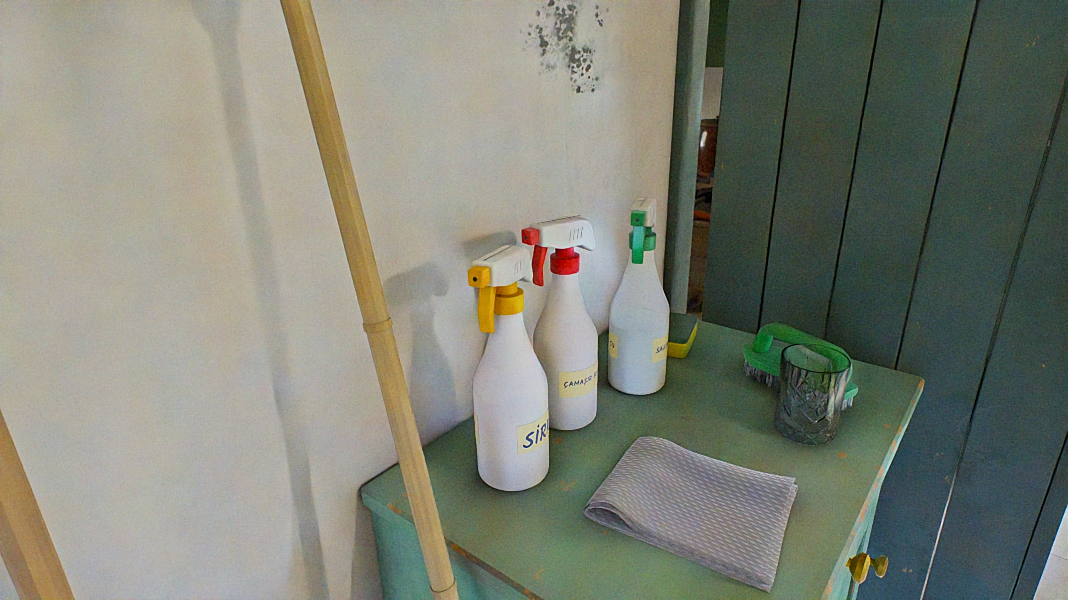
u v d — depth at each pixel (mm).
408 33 605
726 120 1033
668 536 593
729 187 1065
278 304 560
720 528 602
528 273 630
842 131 932
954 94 837
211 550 562
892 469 1041
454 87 666
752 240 1068
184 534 539
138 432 490
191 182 480
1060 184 798
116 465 483
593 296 985
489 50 694
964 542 1006
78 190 425
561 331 721
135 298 468
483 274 552
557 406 751
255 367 556
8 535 360
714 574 559
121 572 505
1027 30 773
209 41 469
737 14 972
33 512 368
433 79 641
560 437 756
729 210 1077
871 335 996
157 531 520
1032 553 950
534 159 796
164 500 519
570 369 731
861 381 864
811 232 1004
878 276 963
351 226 455
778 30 944
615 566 570
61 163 415
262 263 540
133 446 490
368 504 678
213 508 555
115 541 495
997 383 909
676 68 1029
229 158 498
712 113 3959
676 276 1165
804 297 1043
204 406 527
